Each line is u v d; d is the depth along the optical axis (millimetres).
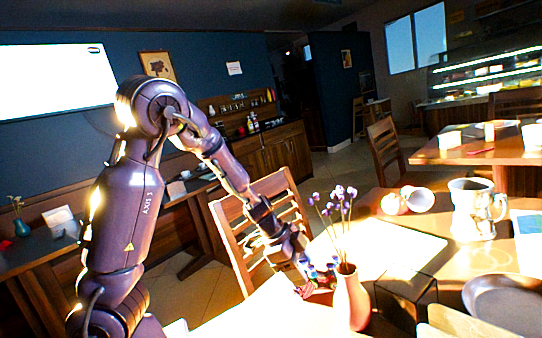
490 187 593
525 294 460
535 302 441
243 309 594
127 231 315
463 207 630
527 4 4063
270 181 1103
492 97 1834
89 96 2269
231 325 694
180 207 2446
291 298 591
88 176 2343
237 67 3420
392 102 6007
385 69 5874
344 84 5198
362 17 5849
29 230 1650
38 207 2037
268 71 3797
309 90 7534
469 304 459
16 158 2024
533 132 1041
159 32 2733
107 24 3491
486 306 455
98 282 321
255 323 547
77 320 322
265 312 570
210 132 372
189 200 2095
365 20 5825
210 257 2236
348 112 5329
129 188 301
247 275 951
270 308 577
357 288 458
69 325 324
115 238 308
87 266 311
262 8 4287
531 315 422
